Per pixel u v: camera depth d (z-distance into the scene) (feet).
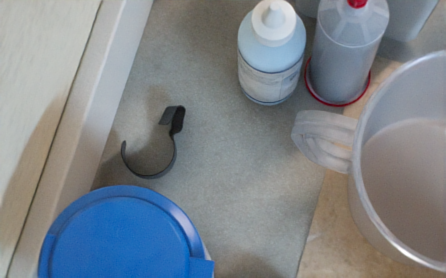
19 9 1.695
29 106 1.929
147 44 2.565
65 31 2.033
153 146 2.503
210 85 2.536
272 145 2.495
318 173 2.475
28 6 1.740
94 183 2.485
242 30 2.136
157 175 2.439
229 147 2.497
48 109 2.078
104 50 2.222
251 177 2.478
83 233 1.798
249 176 2.478
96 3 2.226
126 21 2.318
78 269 1.783
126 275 1.777
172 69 2.548
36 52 1.870
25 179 2.057
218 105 2.523
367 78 2.515
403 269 2.412
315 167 2.479
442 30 2.552
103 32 2.231
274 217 2.453
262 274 2.422
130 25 2.378
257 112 2.516
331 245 2.430
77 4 2.065
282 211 2.456
